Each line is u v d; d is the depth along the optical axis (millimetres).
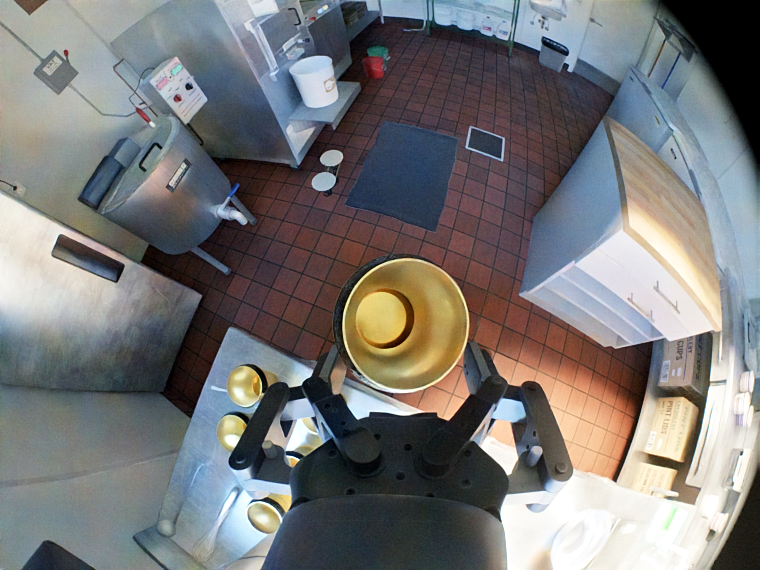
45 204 1001
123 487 656
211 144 1743
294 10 787
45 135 785
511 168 1394
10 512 240
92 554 338
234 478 547
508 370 1190
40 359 731
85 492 518
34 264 622
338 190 1678
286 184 1799
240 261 1747
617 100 821
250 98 1143
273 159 1700
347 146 1749
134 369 1277
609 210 479
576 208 731
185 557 504
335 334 158
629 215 371
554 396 1073
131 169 905
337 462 92
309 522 54
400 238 1501
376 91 1834
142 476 773
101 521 462
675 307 334
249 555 372
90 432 799
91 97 911
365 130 1748
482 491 65
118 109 1130
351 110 1836
